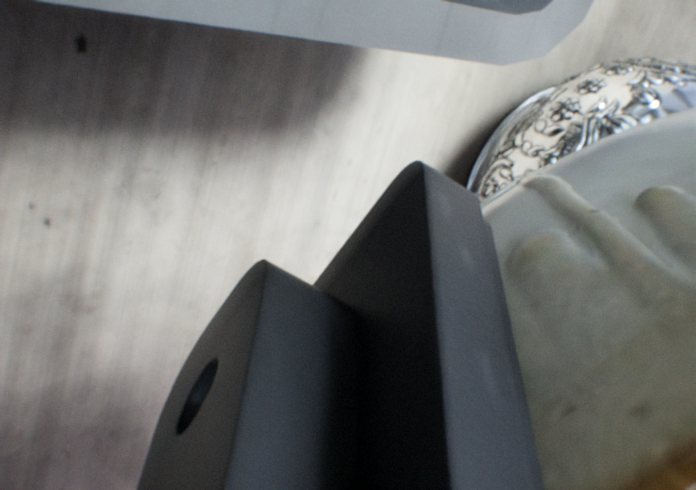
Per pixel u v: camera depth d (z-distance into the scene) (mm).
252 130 186
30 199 163
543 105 212
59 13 152
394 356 51
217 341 61
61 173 165
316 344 55
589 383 54
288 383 51
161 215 182
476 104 224
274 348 52
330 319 58
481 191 215
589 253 64
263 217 199
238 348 54
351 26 132
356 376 55
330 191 207
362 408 52
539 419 55
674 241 60
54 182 165
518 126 215
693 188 64
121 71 163
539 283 65
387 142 211
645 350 53
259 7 121
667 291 56
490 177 215
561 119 205
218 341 61
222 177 187
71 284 176
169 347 199
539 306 63
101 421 197
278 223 202
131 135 170
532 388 57
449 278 53
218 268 197
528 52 158
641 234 63
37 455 190
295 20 126
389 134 210
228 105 180
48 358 181
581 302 60
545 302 63
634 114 199
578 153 84
